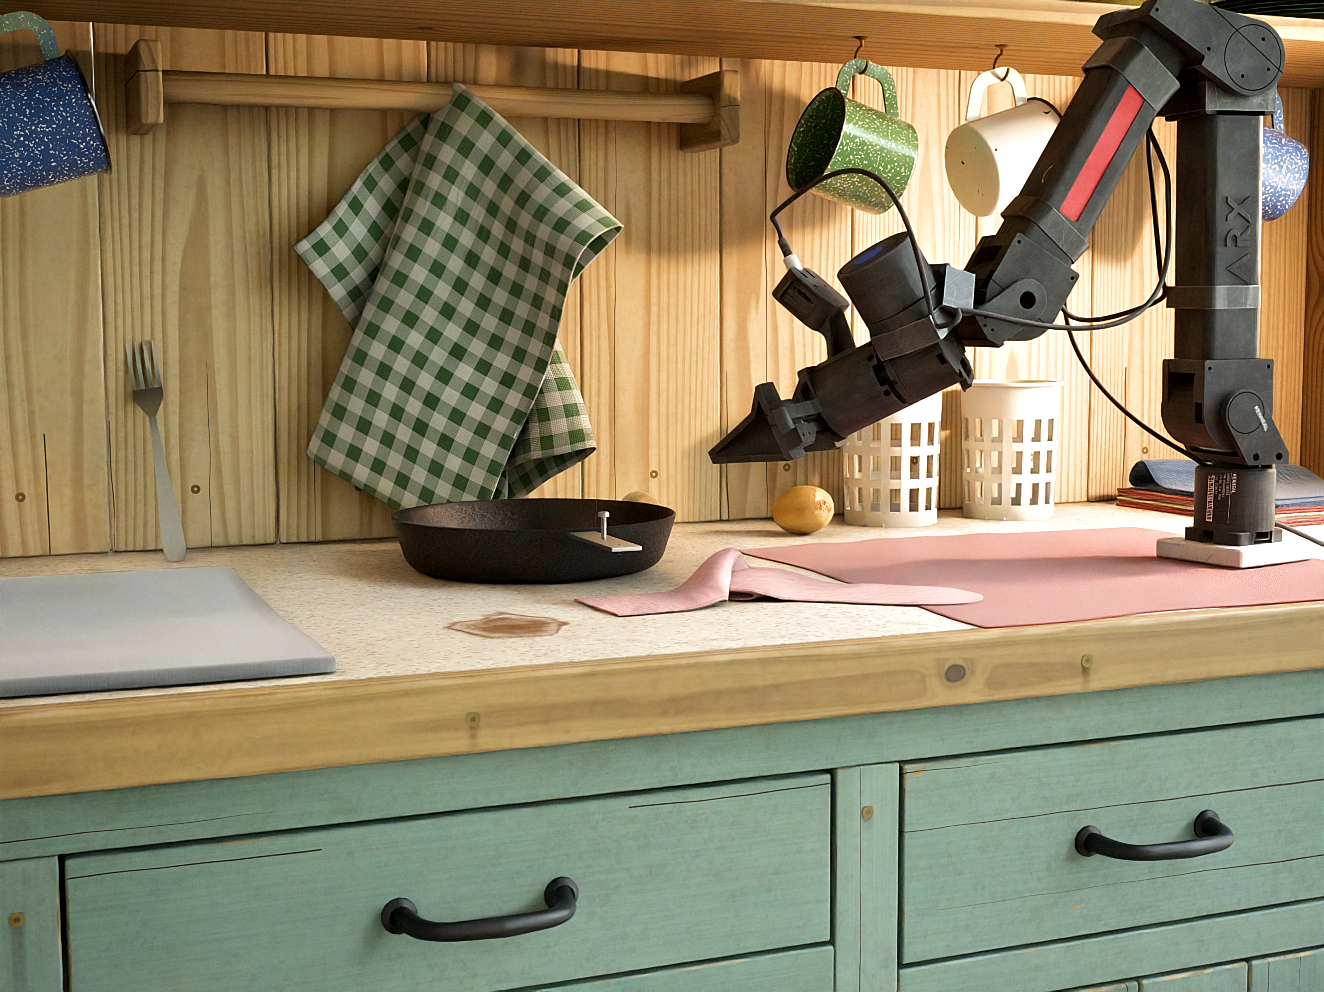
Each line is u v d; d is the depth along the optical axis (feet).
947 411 5.798
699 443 5.477
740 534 5.198
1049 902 3.821
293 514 5.025
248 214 4.902
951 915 3.730
